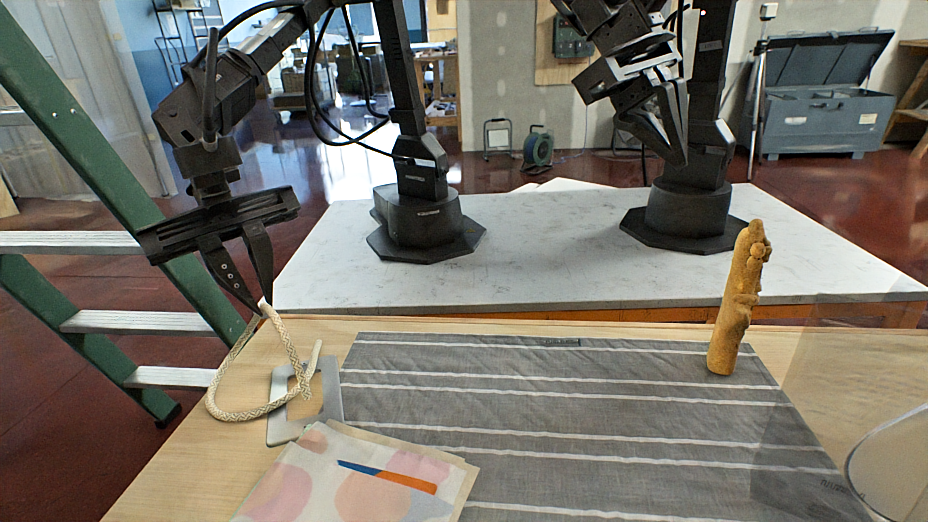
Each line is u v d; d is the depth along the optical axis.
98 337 1.396
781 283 0.665
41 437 1.686
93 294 2.618
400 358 0.525
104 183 0.868
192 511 0.372
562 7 0.452
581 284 0.693
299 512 0.345
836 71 4.126
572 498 0.363
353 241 0.876
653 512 0.349
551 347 0.528
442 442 0.418
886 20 4.029
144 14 7.084
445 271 0.752
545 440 0.413
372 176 4.348
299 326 0.595
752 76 3.533
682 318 0.663
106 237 1.037
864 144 3.953
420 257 0.781
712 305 0.651
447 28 10.695
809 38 3.935
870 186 3.428
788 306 0.649
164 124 0.466
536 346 0.531
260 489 0.359
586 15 0.432
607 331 0.550
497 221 0.923
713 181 0.765
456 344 0.542
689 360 0.496
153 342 2.174
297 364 0.441
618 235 0.836
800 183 3.563
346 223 0.958
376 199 0.967
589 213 0.934
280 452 0.419
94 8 6.338
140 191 0.949
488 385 0.479
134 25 6.902
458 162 4.610
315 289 0.723
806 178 3.654
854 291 0.637
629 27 0.409
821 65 4.107
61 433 1.698
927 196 3.204
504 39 4.462
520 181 3.978
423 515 0.340
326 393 0.474
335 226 0.947
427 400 0.465
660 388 0.462
